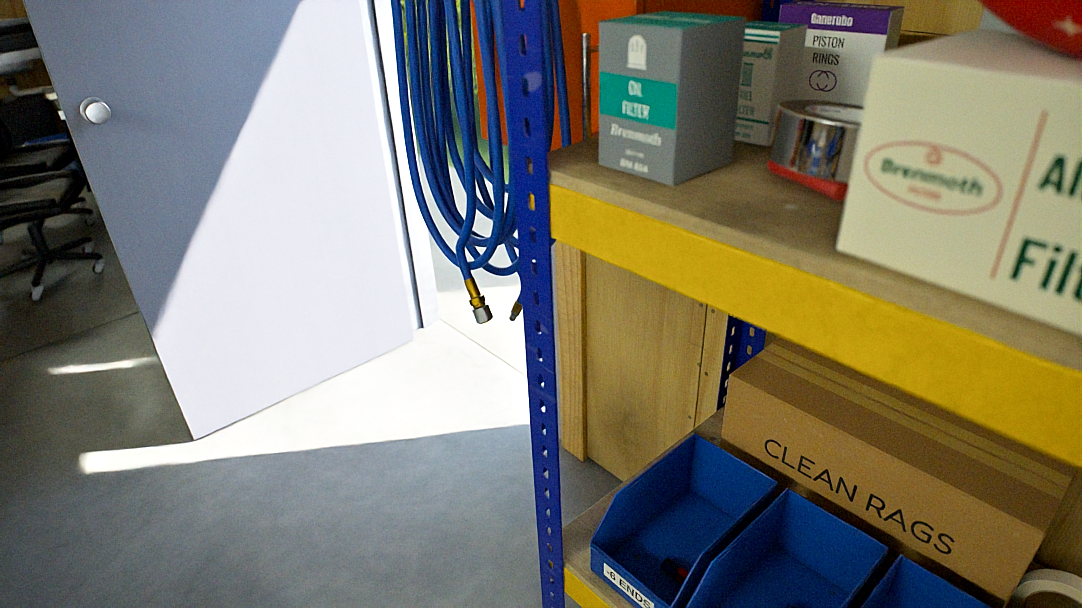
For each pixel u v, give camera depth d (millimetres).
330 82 1860
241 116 1729
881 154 425
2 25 4657
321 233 2015
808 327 493
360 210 2078
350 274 2138
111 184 1576
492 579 1518
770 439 973
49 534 1665
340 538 1638
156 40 1529
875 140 424
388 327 2321
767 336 1208
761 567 936
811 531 902
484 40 754
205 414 1966
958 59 388
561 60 816
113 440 1993
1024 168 361
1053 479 769
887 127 415
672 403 1485
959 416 880
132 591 1509
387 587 1507
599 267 1504
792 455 952
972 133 376
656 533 1000
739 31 587
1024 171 362
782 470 978
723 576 856
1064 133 339
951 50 416
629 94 602
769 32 649
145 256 1691
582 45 777
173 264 1748
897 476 827
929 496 801
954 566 807
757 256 506
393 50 2021
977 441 835
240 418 2052
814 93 787
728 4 860
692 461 1045
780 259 491
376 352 2325
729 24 574
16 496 1788
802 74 787
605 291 1520
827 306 473
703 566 841
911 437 850
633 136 618
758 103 688
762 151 686
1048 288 373
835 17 735
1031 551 721
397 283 2278
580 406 1747
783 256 488
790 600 886
